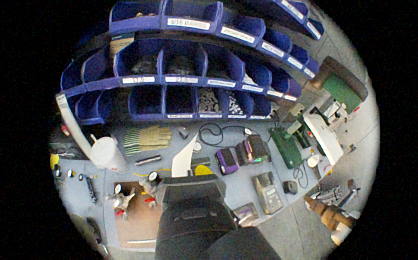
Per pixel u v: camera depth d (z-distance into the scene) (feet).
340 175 4.019
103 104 0.817
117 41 0.653
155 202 1.080
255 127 2.632
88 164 1.119
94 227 0.636
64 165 0.838
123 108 1.424
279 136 2.532
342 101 1.075
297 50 0.852
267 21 0.848
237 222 0.691
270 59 1.357
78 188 0.832
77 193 0.780
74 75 0.457
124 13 0.333
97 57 0.525
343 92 1.021
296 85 1.266
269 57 1.327
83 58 0.502
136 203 1.125
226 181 1.672
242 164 1.800
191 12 0.698
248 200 1.559
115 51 0.701
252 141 1.652
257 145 1.633
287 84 1.098
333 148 1.299
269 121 2.952
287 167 2.121
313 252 2.497
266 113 1.498
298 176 2.076
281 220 3.707
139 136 1.636
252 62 1.179
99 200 0.931
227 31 0.549
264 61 1.339
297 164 2.144
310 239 3.072
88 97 0.782
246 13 0.775
